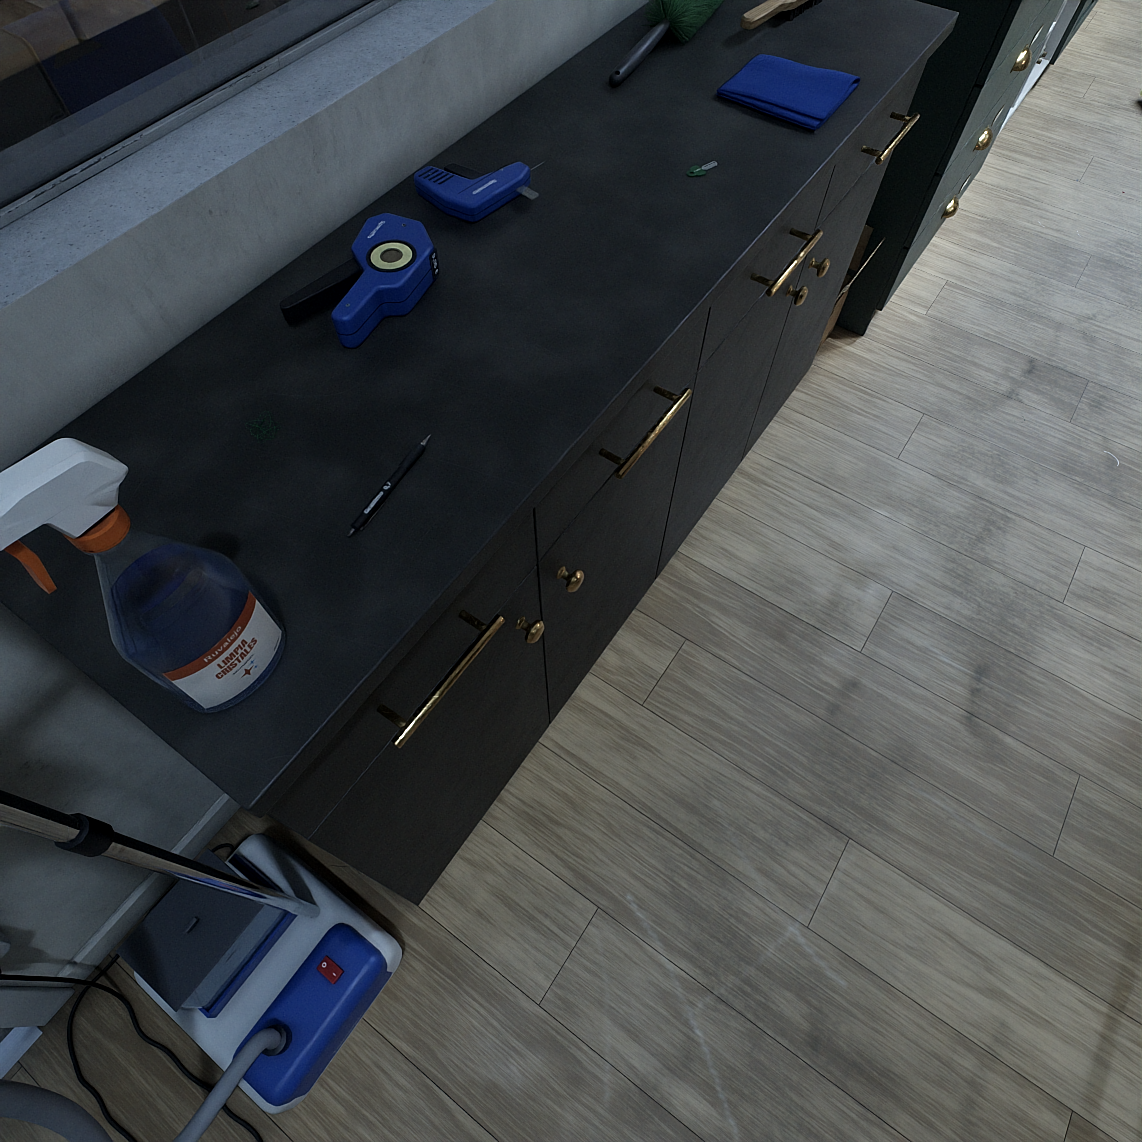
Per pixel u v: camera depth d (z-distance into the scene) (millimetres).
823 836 1406
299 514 702
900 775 1465
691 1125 1178
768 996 1270
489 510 704
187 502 710
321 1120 1184
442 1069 1218
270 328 836
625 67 1096
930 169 1697
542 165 1000
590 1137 1171
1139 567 1711
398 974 1290
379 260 827
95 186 757
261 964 1149
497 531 693
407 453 740
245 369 802
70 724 977
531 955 1304
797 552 1736
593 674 1579
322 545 684
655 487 1194
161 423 762
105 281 726
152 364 807
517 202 957
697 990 1275
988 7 1430
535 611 987
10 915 1063
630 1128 1177
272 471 729
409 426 759
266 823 1423
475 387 787
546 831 1413
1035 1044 1232
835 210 1281
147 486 720
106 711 1020
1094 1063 1218
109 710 1024
